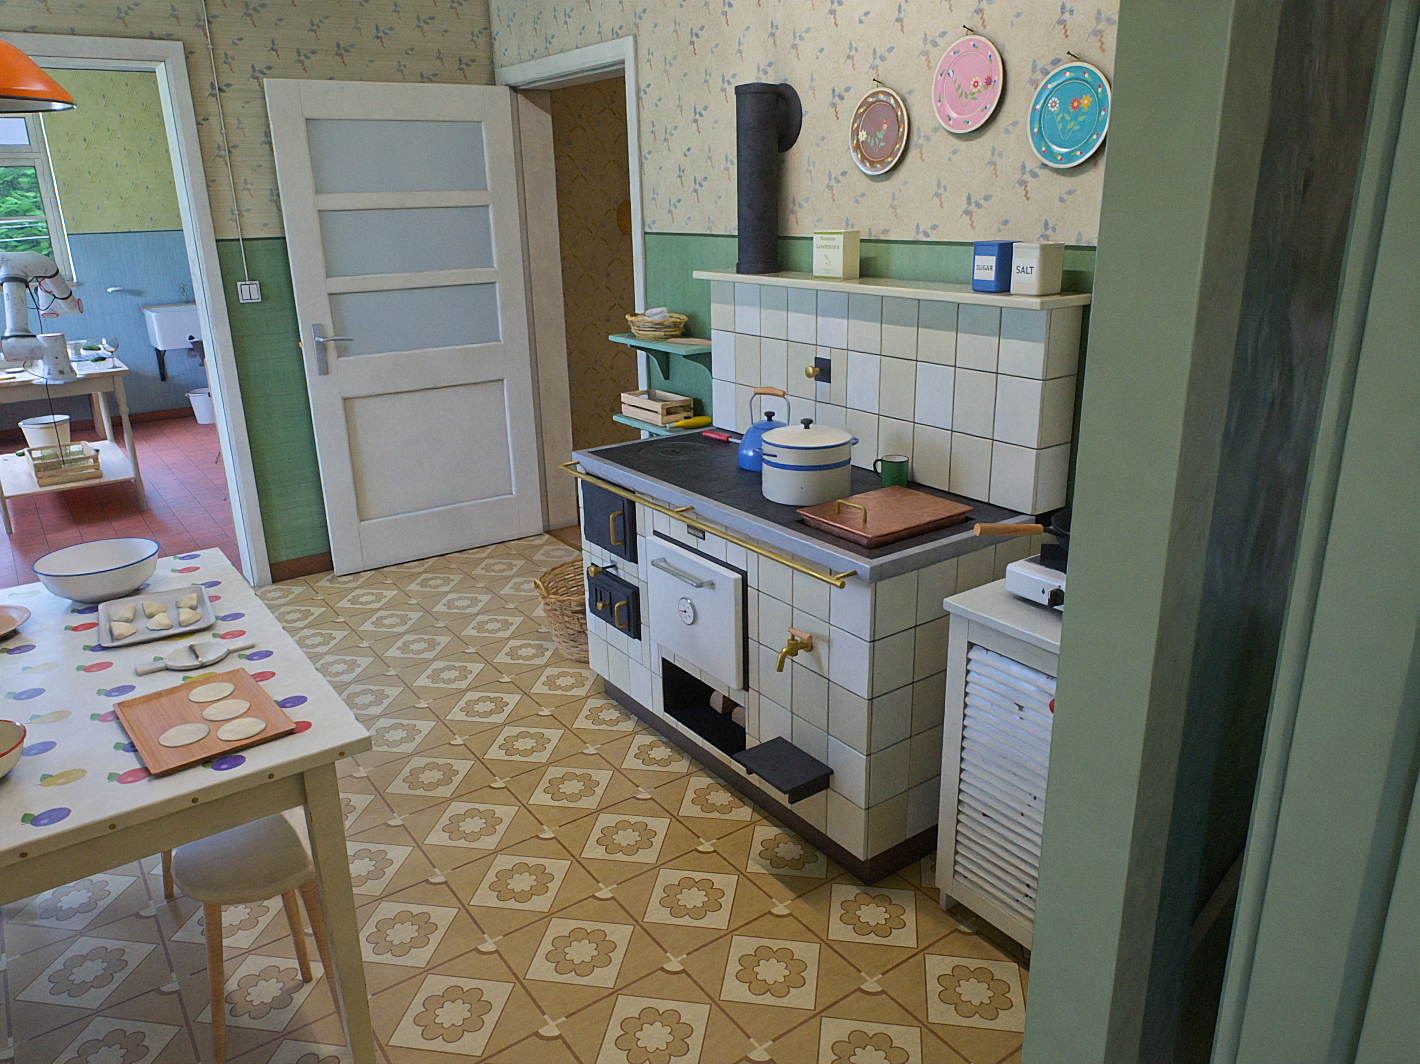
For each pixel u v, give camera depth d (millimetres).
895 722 2332
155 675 1916
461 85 4310
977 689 2129
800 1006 2105
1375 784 359
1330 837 375
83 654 2013
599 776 2952
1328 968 386
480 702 3400
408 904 2437
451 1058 1999
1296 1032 402
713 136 3359
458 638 3896
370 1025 1890
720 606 2609
